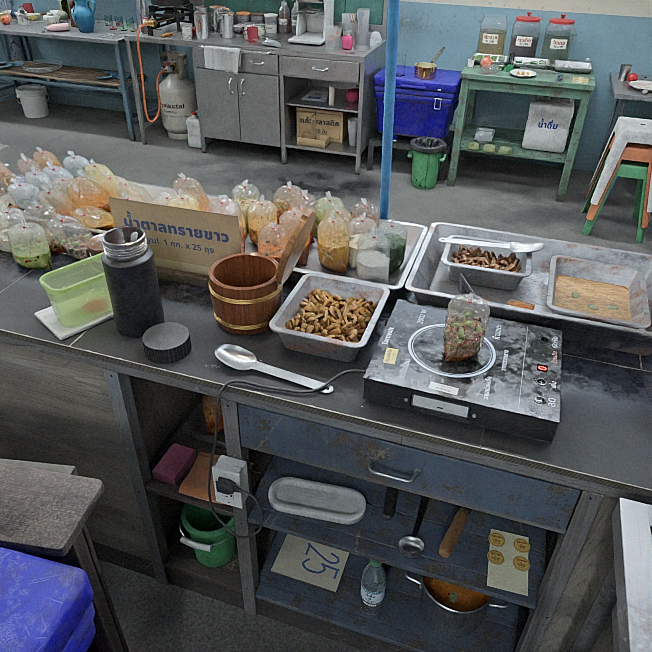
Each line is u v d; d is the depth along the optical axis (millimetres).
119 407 1465
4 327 1424
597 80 4435
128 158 4860
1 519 1071
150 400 1652
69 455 1670
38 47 5784
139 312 1359
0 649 825
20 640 836
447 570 1438
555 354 1265
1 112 5785
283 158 4779
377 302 1469
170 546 1874
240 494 1420
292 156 4950
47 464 1205
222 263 1436
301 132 4797
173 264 1588
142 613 1823
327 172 4682
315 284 1506
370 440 1247
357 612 1713
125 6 5283
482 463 1184
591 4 4195
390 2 1420
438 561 1460
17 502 1101
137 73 5234
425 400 1184
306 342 1327
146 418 1651
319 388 1249
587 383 1292
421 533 1519
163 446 1777
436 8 4516
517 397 1155
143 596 1867
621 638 901
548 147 4296
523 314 1384
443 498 1280
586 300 1511
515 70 4037
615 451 1135
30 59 5796
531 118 4231
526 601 1378
